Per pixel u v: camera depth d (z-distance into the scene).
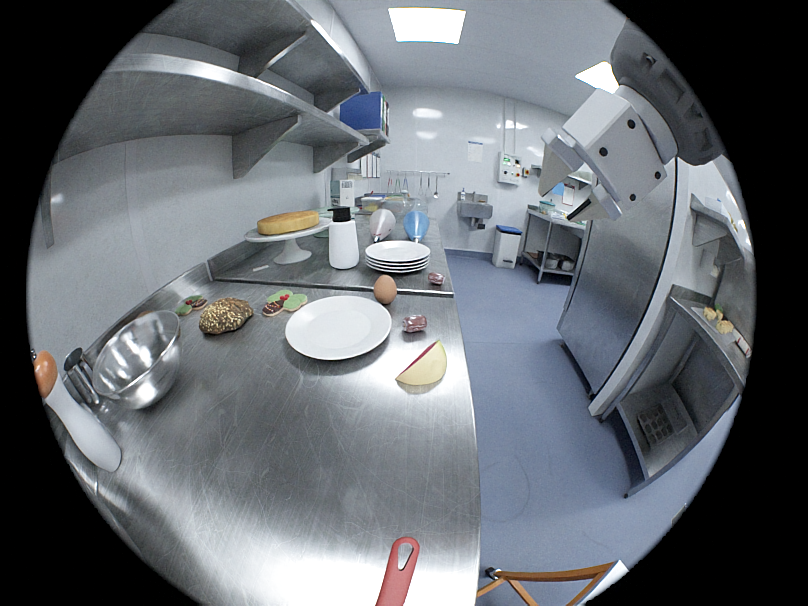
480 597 0.220
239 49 0.302
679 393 0.561
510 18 0.552
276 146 0.768
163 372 0.173
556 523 0.452
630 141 0.057
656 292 0.582
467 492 0.147
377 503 0.142
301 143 0.921
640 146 0.055
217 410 0.206
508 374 1.379
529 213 2.864
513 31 0.704
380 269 0.549
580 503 0.489
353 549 0.099
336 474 0.166
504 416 1.091
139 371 0.204
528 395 1.199
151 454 0.113
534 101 1.986
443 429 0.214
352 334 0.348
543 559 0.302
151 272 0.341
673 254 0.449
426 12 0.708
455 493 0.148
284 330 0.362
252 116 0.398
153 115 0.152
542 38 0.642
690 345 0.534
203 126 0.335
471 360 1.524
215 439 0.170
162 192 0.329
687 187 0.263
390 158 2.882
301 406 0.235
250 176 0.668
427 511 0.134
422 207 3.168
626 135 0.056
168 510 0.066
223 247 0.609
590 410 0.970
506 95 2.086
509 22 0.605
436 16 0.746
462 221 3.176
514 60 1.154
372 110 1.200
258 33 0.258
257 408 0.222
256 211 0.750
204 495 0.107
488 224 3.131
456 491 0.149
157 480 0.089
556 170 0.110
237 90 0.233
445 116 2.472
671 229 0.450
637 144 0.055
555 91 1.465
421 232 0.781
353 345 0.324
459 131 2.552
